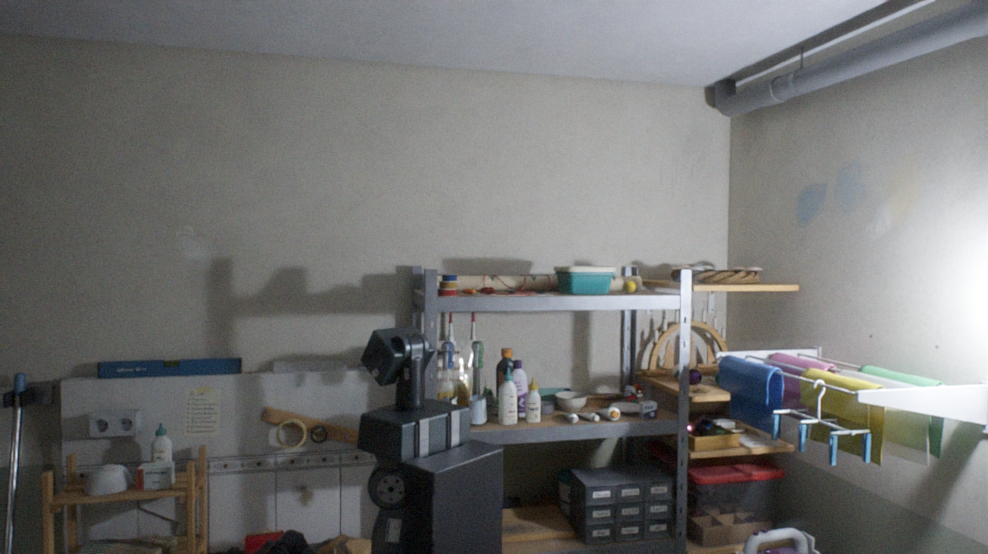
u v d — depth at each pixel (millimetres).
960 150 1476
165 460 1835
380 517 1349
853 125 1791
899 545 1641
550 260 2235
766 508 2168
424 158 2120
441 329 2156
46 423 1893
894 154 1656
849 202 1805
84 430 1862
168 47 1929
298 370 2015
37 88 1854
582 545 1882
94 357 1916
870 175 1733
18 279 1862
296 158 2026
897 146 1647
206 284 1980
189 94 1948
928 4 1558
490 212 2179
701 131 2350
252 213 2003
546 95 2208
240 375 1955
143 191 1929
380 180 2089
